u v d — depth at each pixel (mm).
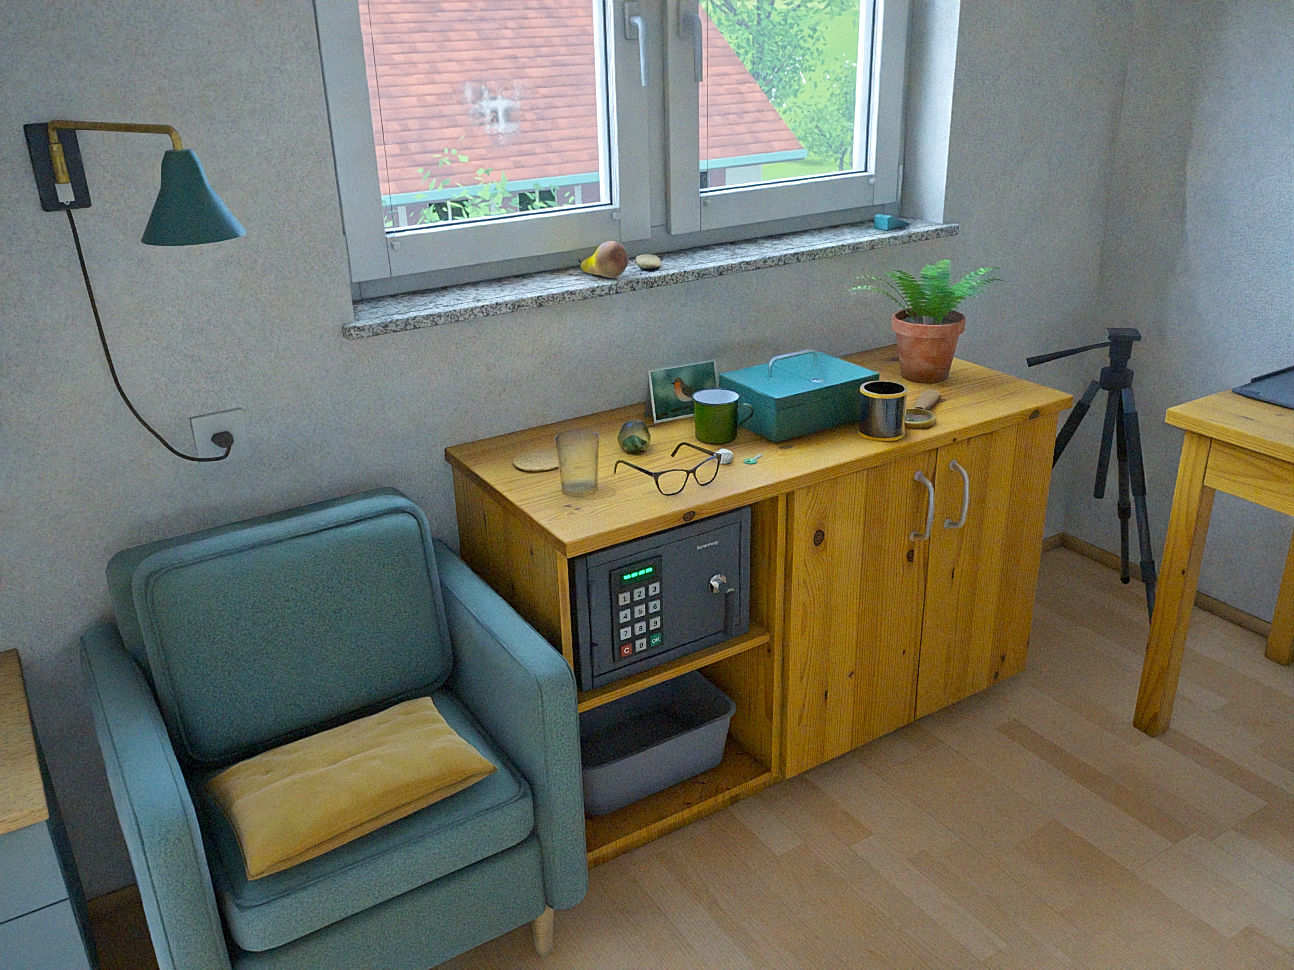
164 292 1720
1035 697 2547
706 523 1932
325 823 1489
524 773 1716
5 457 1677
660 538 1887
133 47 1591
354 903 1538
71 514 1754
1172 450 2865
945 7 2413
